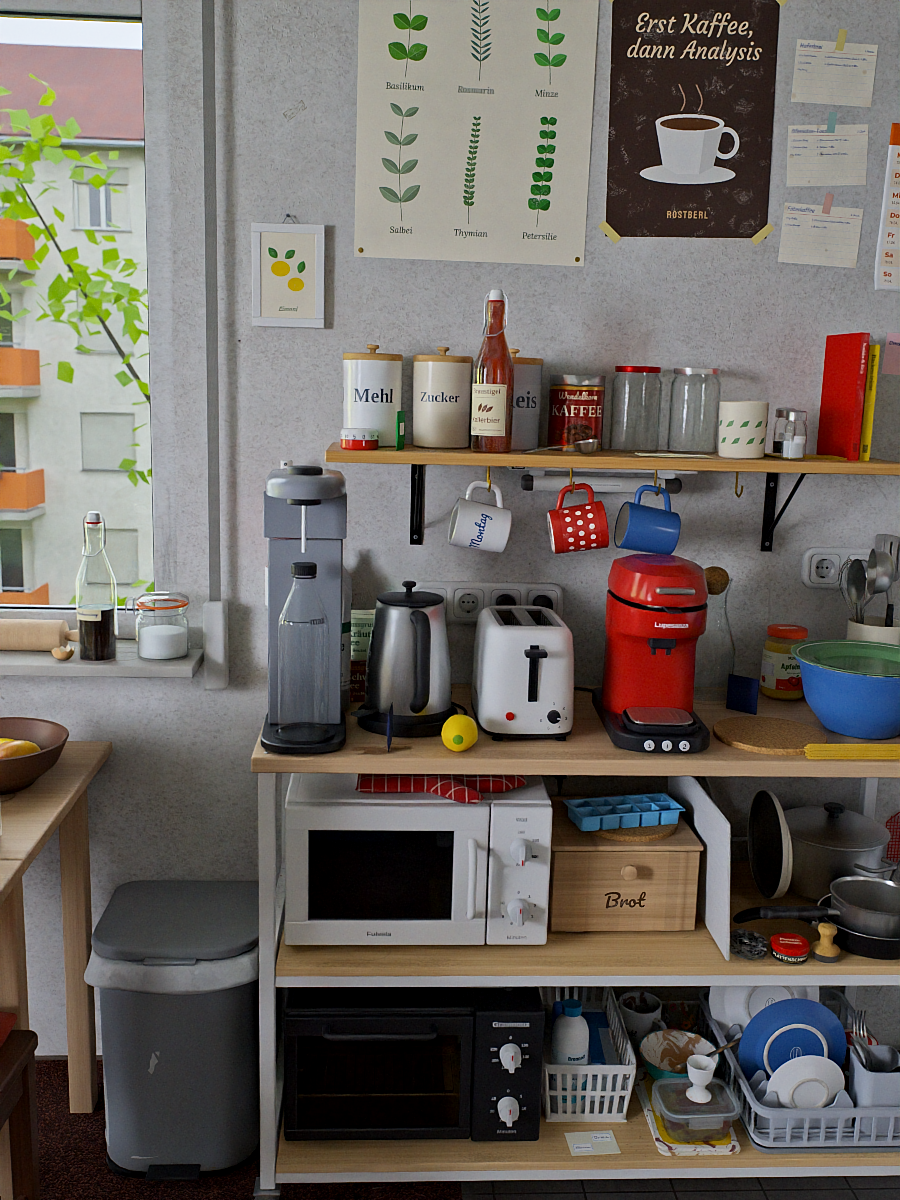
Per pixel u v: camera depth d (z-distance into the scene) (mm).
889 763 1828
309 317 2078
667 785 2304
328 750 1787
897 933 1926
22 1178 1752
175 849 2274
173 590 2238
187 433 2121
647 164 2072
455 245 2080
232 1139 2086
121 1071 2043
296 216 2058
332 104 2025
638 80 2043
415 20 2005
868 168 2095
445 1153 1960
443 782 1893
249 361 2102
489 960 1893
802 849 2128
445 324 2108
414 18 2004
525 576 2206
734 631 2250
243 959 2009
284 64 2009
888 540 2219
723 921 1902
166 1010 2016
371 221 2065
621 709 1943
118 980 1982
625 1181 2108
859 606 2154
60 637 2121
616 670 1939
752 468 1947
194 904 2154
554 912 1974
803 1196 2082
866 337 1974
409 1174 1938
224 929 2061
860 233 2116
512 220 2077
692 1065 2020
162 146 2082
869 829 2144
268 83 2013
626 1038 2113
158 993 1994
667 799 2078
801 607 2247
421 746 1844
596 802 2067
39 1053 2343
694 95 2053
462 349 2118
